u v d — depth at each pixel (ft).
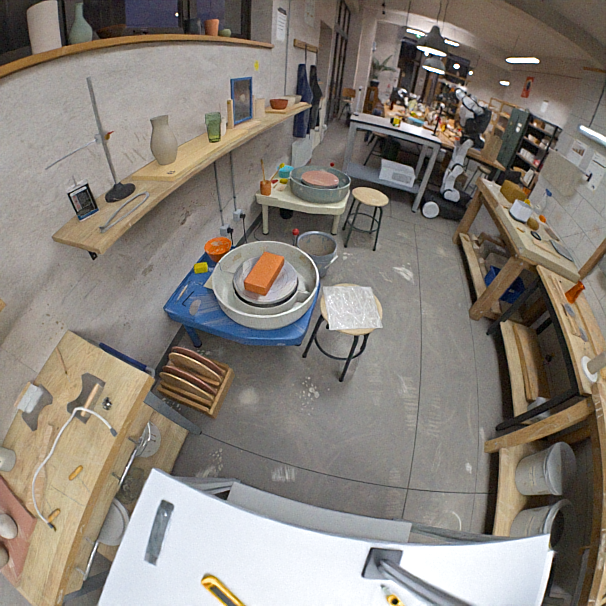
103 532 2.024
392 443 3.955
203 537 0.966
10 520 0.770
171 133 2.299
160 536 0.914
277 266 3.821
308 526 2.541
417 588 0.521
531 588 0.515
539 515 1.931
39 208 1.549
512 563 0.718
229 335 3.755
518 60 6.920
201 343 4.967
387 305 5.927
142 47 1.694
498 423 4.069
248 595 0.764
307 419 4.215
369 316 3.763
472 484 3.338
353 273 6.528
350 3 9.439
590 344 2.600
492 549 0.834
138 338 3.654
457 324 5.683
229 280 4.220
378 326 3.660
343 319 3.709
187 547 0.912
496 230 9.072
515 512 2.468
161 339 4.321
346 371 4.420
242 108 3.537
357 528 2.517
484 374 4.819
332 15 6.920
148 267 3.515
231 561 0.894
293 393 4.507
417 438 3.998
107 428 1.692
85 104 1.521
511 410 4.228
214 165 4.298
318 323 4.052
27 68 0.737
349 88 16.858
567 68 5.086
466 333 5.522
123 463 1.887
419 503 3.233
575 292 3.054
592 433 1.589
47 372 1.888
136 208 2.013
